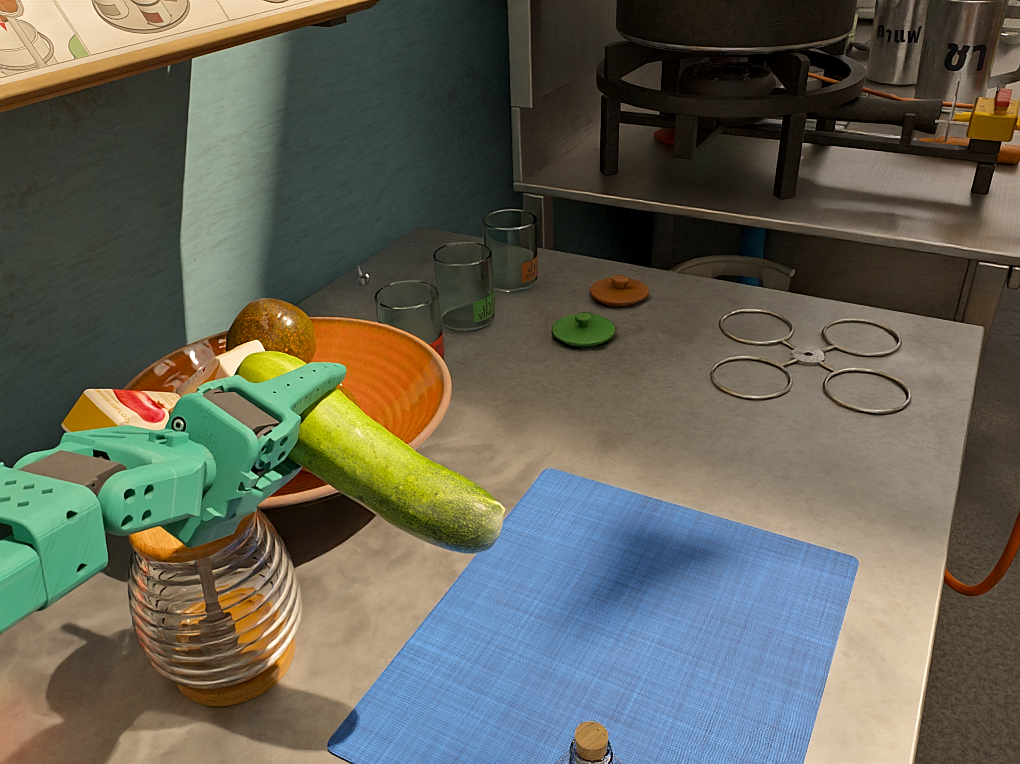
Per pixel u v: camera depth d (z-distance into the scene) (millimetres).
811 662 553
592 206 1797
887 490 695
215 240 908
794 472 718
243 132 909
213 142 876
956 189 1111
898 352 874
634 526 667
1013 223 1013
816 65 1245
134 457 359
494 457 749
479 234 1402
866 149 1138
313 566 644
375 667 564
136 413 624
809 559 631
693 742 508
